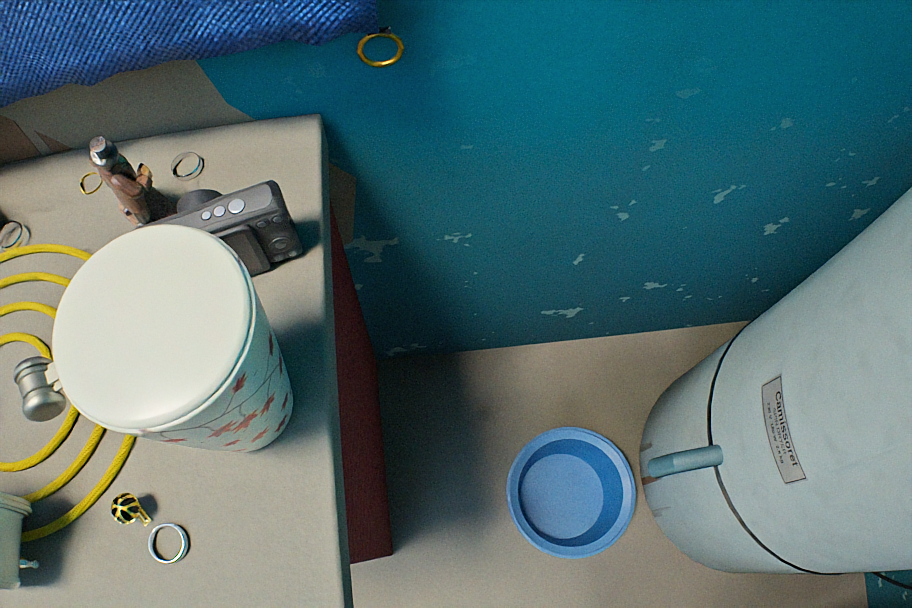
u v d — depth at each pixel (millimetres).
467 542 876
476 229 614
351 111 426
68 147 405
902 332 339
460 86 415
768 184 581
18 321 354
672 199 596
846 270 437
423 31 362
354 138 456
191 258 220
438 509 894
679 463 619
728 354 665
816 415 443
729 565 743
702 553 770
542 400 961
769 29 373
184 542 304
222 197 323
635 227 646
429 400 957
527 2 347
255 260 352
